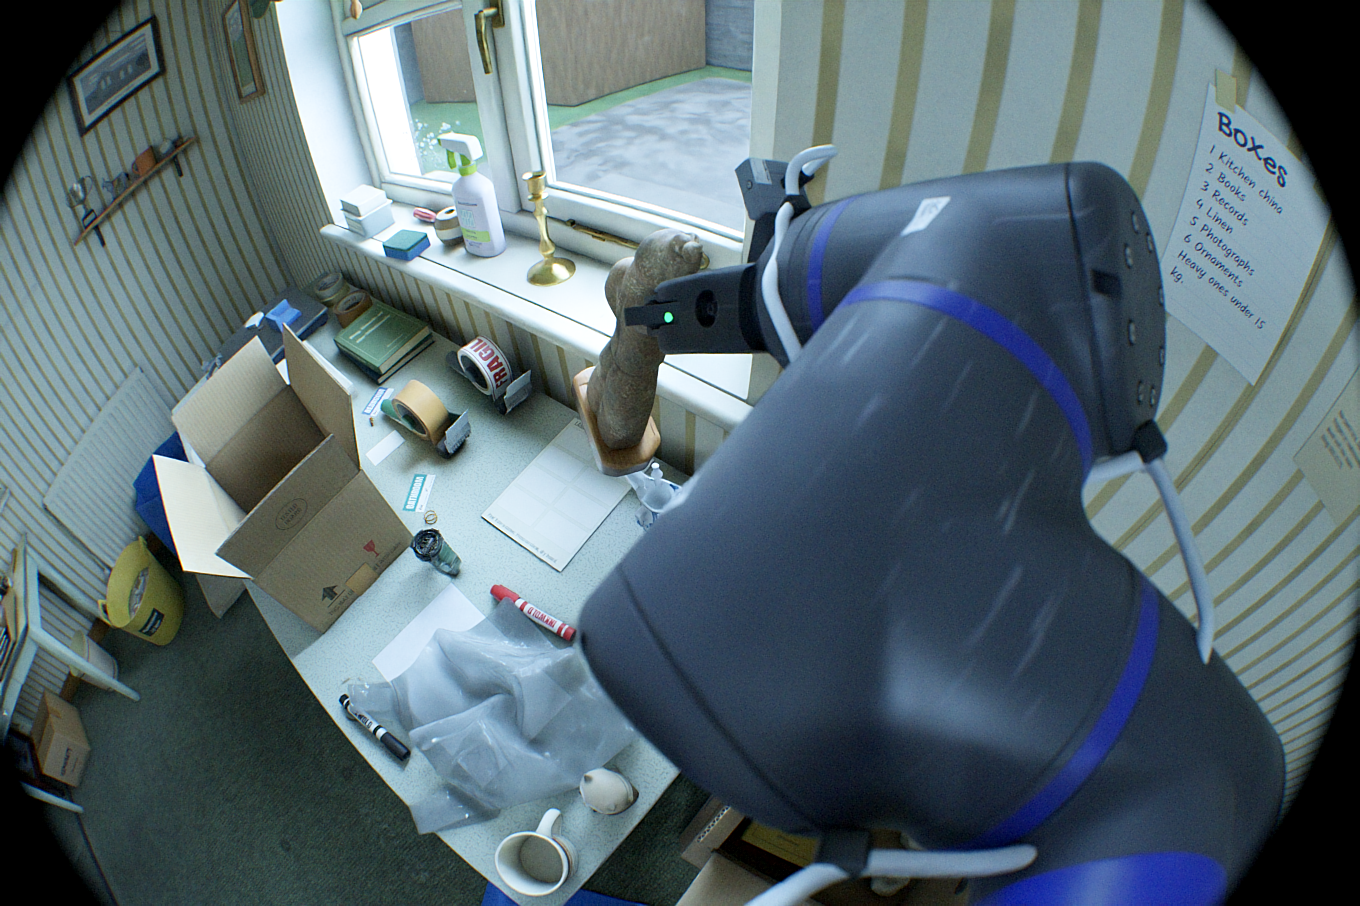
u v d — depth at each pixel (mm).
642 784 582
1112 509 411
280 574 575
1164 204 205
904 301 122
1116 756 65
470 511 821
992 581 89
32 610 660
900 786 92
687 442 845
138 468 1374
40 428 818
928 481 100
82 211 689
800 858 652
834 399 116
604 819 554
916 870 78
